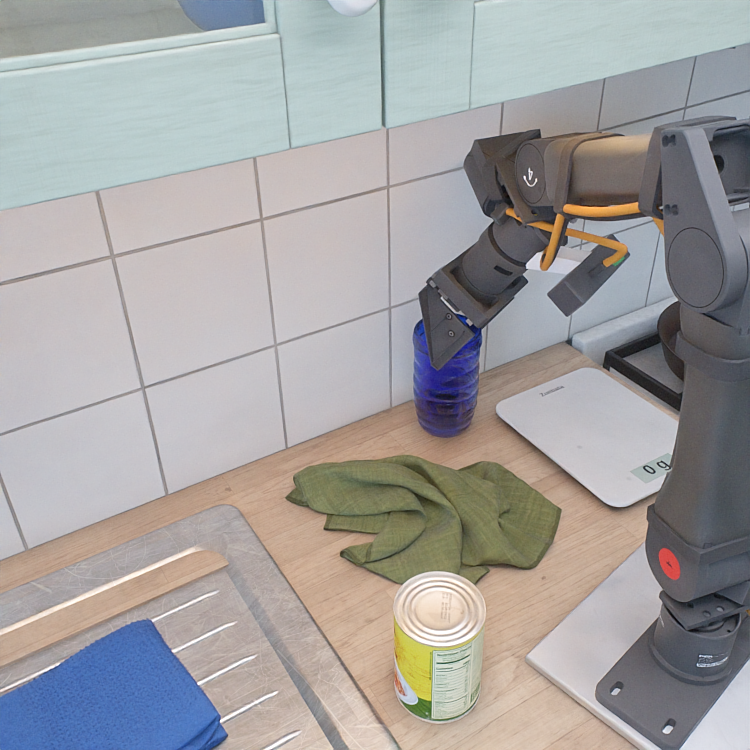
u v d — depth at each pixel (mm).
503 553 848
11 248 729
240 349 908
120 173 440
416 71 504
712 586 681
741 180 597
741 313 556
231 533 901
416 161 910
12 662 782
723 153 586
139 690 732
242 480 973
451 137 919
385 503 897
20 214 720
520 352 1164
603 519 913
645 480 936
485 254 858
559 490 951
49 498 874
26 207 719
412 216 944
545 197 762
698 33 615
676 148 555
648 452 975
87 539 902
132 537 903
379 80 494
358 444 1022
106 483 902
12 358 778
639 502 934
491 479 938
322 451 1013
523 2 521
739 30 636
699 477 639
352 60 478
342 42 470
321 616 812
